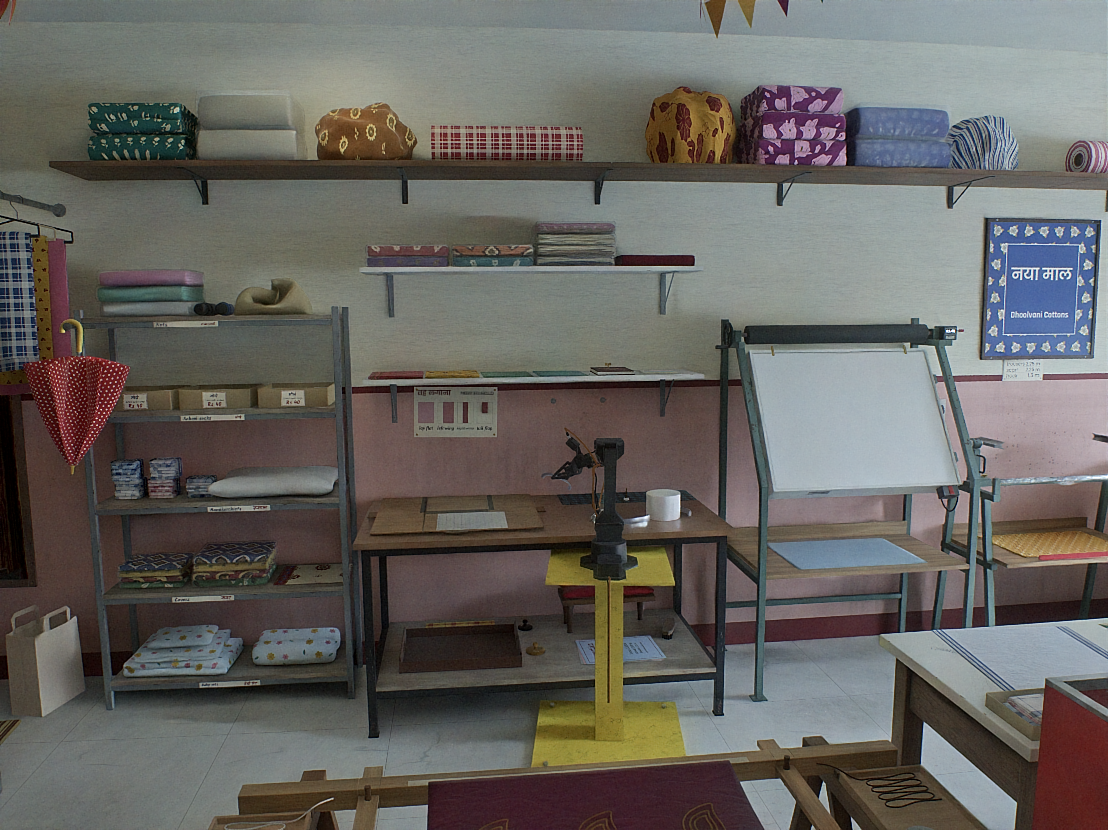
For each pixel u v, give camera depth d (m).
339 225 3.512
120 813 2.603
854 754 1.802
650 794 1.666
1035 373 3.945
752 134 3.441
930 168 3.421
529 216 3.596
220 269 3.478
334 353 3.237
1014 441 3.978
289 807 1.672
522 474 3.725
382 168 3.233
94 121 3.048
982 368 3.915
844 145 3.381
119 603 3.257
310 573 3.492
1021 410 3.963
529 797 1.659
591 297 3.667
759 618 3.322
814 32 3.569
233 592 3.302
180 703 3.365
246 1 3.140
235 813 2.611
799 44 3.638
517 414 3.691
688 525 3.189
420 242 3.557
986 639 2.043
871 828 1.628
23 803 2.647
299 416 3.252
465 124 3.521
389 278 3.555
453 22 3.423
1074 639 2.028
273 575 3.490
